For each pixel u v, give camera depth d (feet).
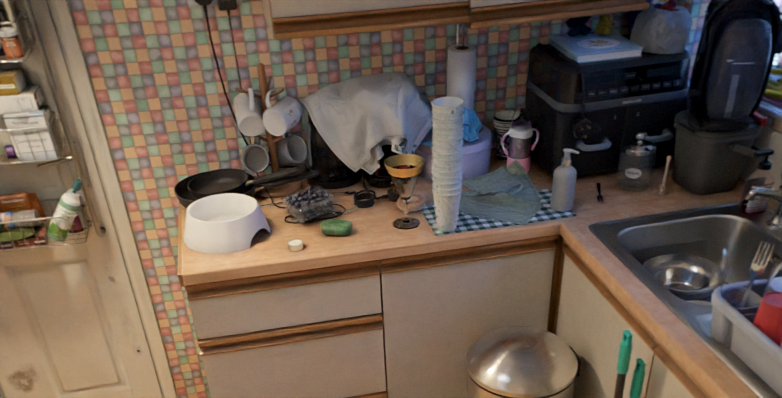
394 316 7.078
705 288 6.256
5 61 6.548
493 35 7.731
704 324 5.410
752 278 5.102
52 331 8.516
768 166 6.514
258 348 6.952
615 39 7.415
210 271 6.352
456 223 6.774
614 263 6.185
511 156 7.686
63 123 7.125
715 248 6.938
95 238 8.013
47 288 8.224
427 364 7.485
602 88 7.107
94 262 8.156
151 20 7.007
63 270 8.149
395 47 7.584
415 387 7.617
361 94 7.151
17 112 6.846
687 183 7.205
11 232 7.361
